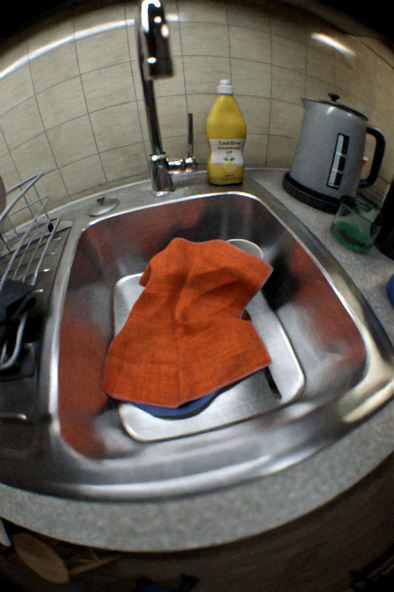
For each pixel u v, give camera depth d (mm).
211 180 368
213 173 352
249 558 448
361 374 158
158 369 320
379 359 157
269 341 344
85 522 92
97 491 111
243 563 429
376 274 225
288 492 107
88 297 305
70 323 234
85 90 199
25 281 266
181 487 116
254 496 110
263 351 321
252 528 92
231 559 457
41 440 133
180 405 282
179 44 154
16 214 358
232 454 130
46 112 203
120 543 83
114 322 383
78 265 291
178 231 398
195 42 152
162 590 272
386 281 217
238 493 113
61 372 186
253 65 204
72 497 104
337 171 252
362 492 544
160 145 283
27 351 195
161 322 352
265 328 358
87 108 236
